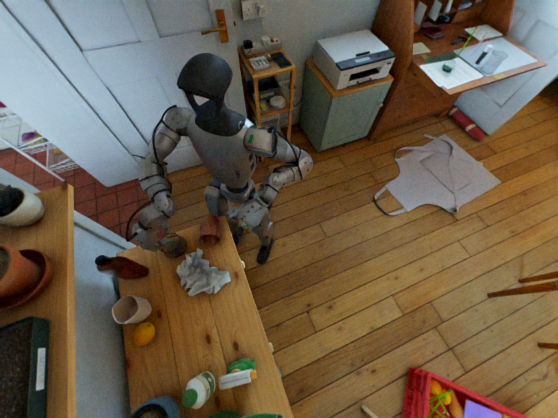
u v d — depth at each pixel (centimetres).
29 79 115.0
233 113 71.9
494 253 169.3
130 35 112.6
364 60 148.3
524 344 142.8
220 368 76.5
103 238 93.3
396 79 167.8
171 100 145.4
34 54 108.2
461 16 174.0
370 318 148.5
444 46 162.4
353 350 140.3
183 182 194.6
